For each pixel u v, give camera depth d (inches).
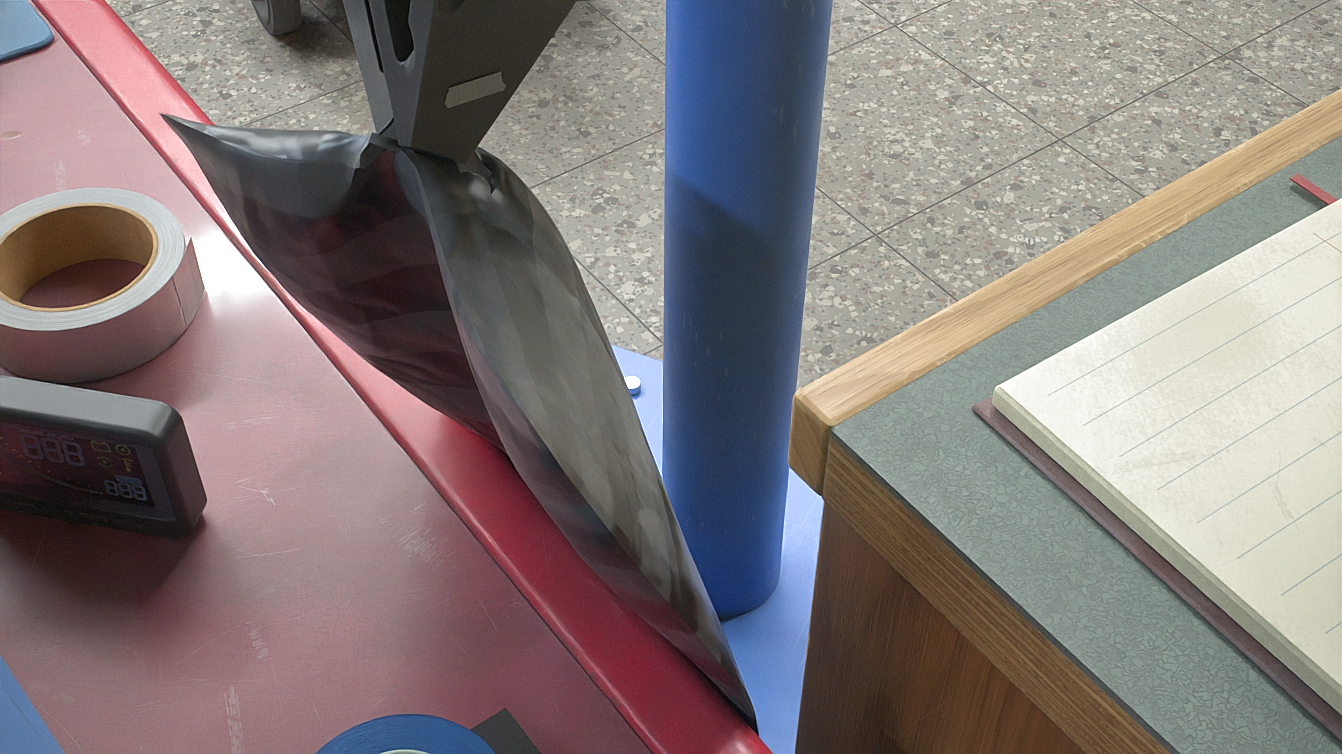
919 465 17.17
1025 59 81.42
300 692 17.81
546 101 78.21
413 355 17.55
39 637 18.26
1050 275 19.34
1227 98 79.35
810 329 67.38
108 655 18.11
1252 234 19.93
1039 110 78.42
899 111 78.18
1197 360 17.79
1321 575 15.74
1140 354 17.84
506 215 14.28
